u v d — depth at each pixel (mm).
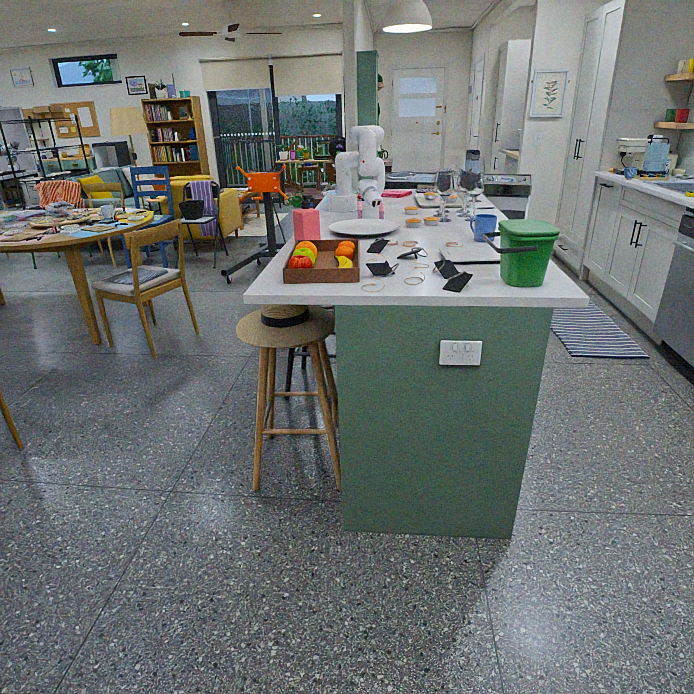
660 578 1497
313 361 1741
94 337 3203
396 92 7967
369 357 1401
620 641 1321
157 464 2090
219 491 1929
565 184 4468
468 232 1952
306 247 1556
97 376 2828
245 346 3138
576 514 1757
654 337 3030
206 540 1704
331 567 1588
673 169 3448
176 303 3907
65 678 1273
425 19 2162
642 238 3072
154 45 7207
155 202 5572
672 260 2708
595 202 3815
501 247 1382
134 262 2747
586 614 1401
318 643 1354
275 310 1686
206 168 7825
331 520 1775
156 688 1249
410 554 1625
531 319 1298
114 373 2856
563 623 1379
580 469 1976
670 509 1756
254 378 2753
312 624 1407
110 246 4812
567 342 3026
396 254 1681
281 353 3031
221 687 1250
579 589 1477
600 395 2478
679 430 2186
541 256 1288
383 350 1386
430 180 3558
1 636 1382
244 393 2608
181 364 2936
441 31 7487
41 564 1618
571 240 4286
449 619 1407
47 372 2892
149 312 3744
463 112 7993
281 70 7168
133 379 2783
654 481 1894
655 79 3428
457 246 1728
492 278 1416
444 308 1310
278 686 1250
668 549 1595
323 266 1563
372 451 1553
